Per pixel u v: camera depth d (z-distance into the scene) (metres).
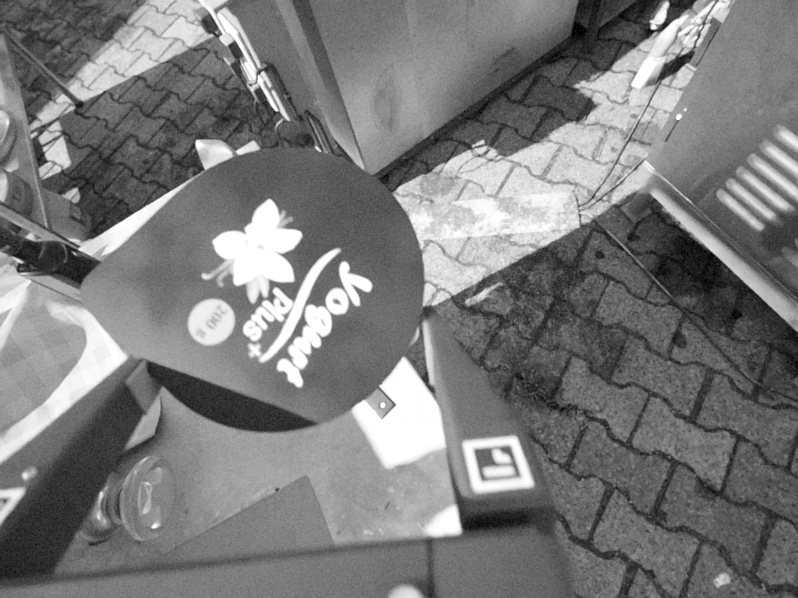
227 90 1.896
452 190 1.520
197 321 0.148
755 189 0.895
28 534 0.096
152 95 1.962
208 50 2.028
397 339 0.147
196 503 0.409
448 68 1.341
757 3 0.723
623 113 1.531
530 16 1.395
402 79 1.259
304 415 0.142
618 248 1.346
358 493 0.390
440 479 0.384
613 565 1.044
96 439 0.120
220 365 0.145
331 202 0.158
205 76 1.960
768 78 0.769
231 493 0.407
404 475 0.390
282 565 0.074
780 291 1.000
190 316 0.149
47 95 2.084
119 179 1.791
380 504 0.384
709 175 0.986
